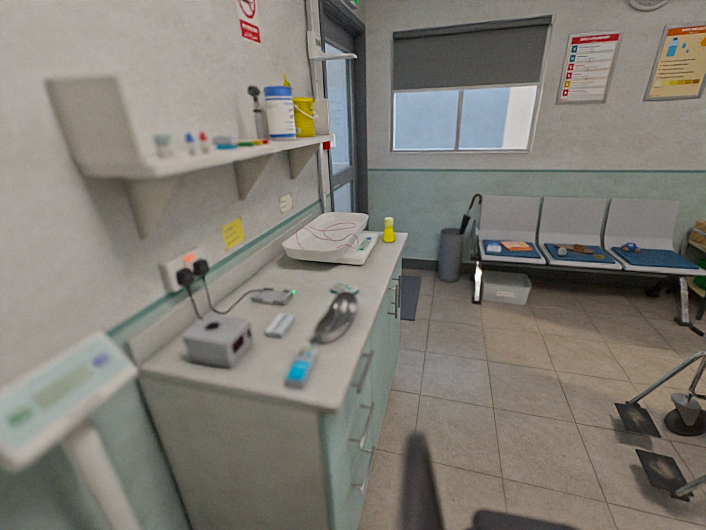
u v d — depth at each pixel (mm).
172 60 933
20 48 614
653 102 2459
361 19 2610
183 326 1006
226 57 1145
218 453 924
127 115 630
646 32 2324
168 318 948
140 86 846
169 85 929
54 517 734
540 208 2934
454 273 3135
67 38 685
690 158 2530
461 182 3021
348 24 2401
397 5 2632
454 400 1875
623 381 1972
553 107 2625
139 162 665
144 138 867
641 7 2256
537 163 2804
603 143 2632
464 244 3238
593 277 3039
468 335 2417
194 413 880
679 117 2454
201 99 1048
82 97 640
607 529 1288
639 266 2401
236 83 1206
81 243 739
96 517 827
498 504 1376
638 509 1349
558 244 2743
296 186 1738
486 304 2799
